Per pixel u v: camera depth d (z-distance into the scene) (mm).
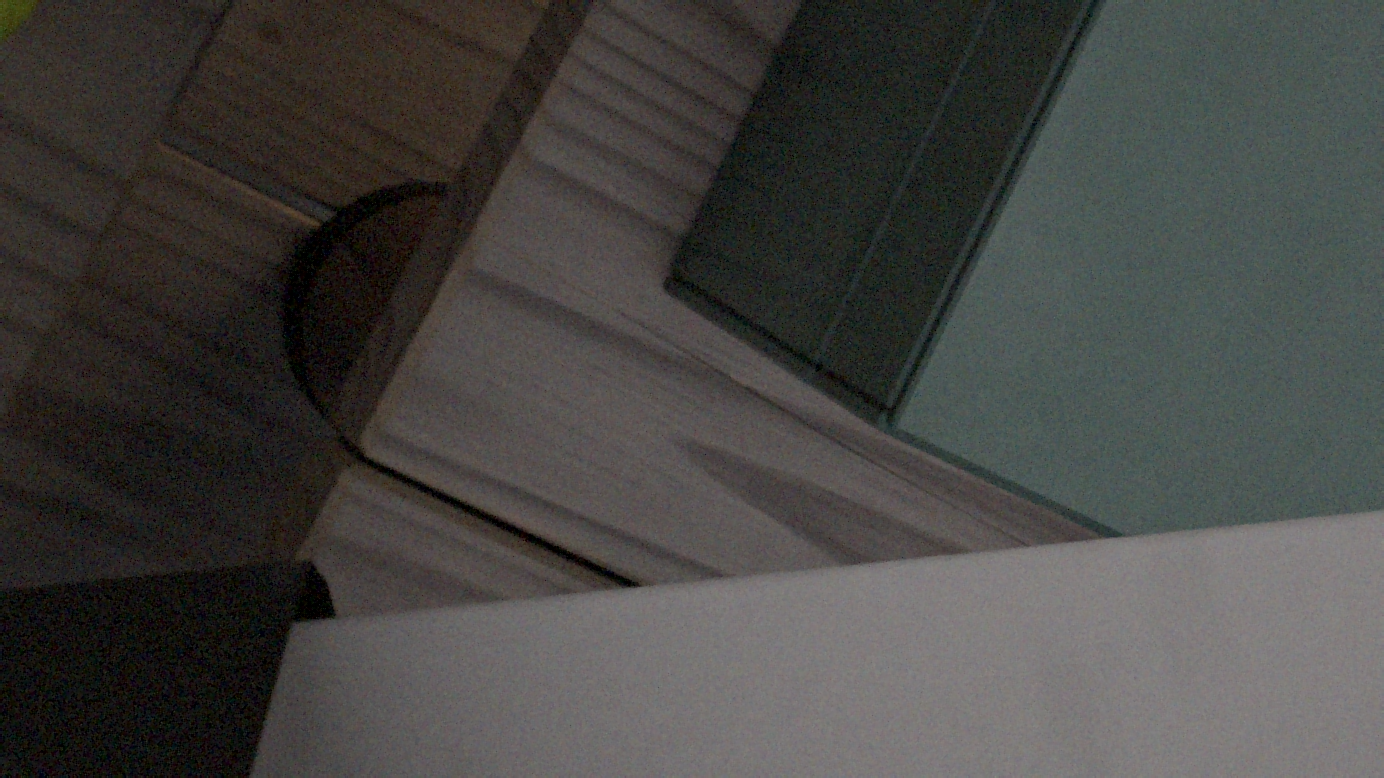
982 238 472
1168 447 492
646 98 542
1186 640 66
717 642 66
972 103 488
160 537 930
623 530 557
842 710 64
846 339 490
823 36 536
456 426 540
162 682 62
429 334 535
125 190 569
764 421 563
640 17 539
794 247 515
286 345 929
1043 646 66
